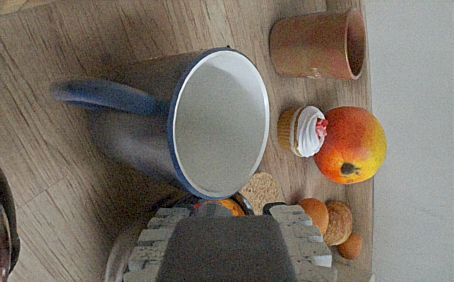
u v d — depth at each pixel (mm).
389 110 508
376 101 516
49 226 172
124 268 148
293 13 379
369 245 681
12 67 147
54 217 174
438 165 498
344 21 278
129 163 166
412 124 493
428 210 555
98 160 195
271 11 338
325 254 103
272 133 368
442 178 504
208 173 183
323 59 301
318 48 298
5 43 142
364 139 377
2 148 147
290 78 389
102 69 190
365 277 553
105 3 184
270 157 370
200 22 254
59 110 171
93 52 183
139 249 109
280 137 375
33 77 156
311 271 94
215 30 269
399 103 490
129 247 158
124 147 155
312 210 406
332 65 300
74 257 186
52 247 174
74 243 186
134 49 207
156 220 133
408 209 585
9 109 148
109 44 191
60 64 167
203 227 57
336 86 530
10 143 150
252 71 165
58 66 167
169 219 134
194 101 216
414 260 641
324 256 103
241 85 180
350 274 570
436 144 482
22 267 160
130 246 158
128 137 148
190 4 242
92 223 195
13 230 85
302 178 452
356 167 388
